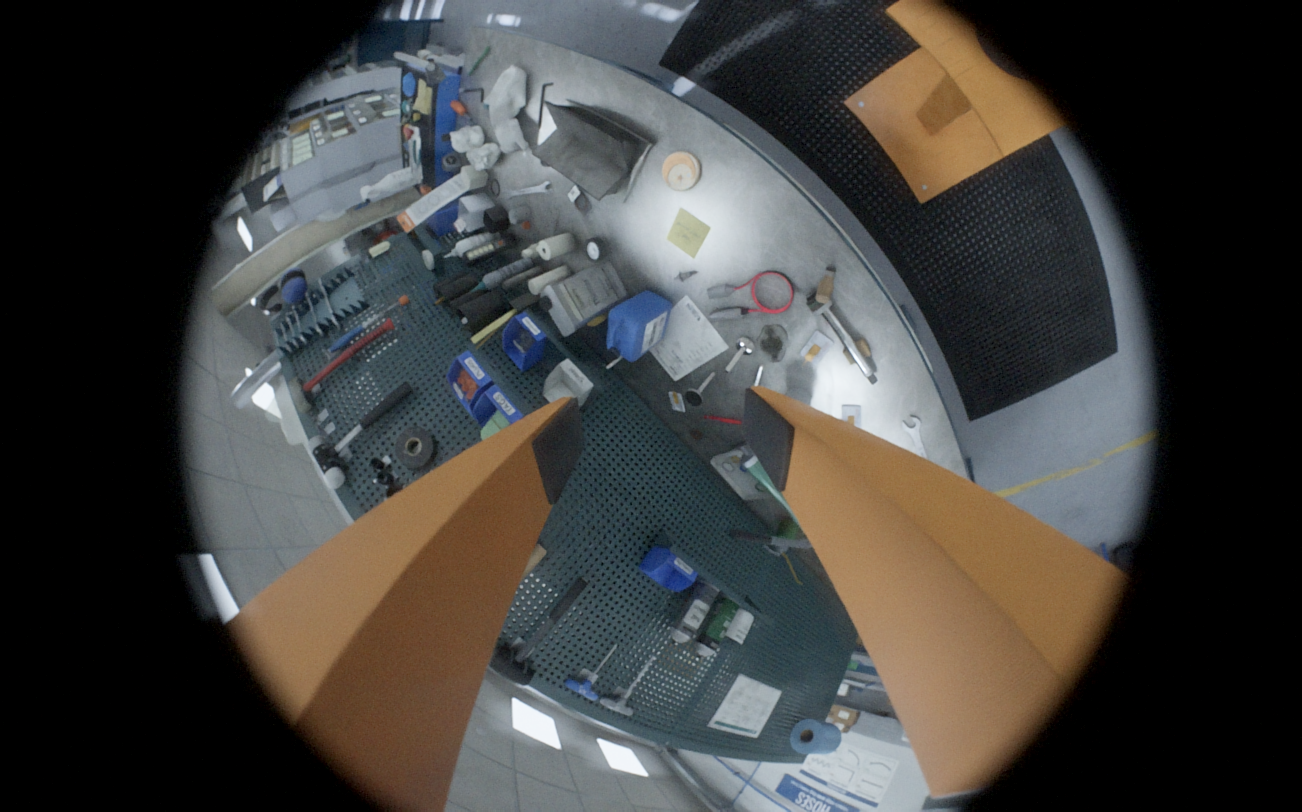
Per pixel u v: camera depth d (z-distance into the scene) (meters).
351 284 0.492
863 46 0.313
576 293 0.546
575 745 1.560
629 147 0.366
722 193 0.383
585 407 0.801
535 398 0.754
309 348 0.386
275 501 0.798
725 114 0.789
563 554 0.625
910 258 0.782
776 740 0.619
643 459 0.835
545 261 0.730
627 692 0.519
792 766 1.241
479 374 0.534
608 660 0.558
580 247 0.627
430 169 0.574
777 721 0.662
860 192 0.745
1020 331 0.580
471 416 0.625
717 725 0.576
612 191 0.451
